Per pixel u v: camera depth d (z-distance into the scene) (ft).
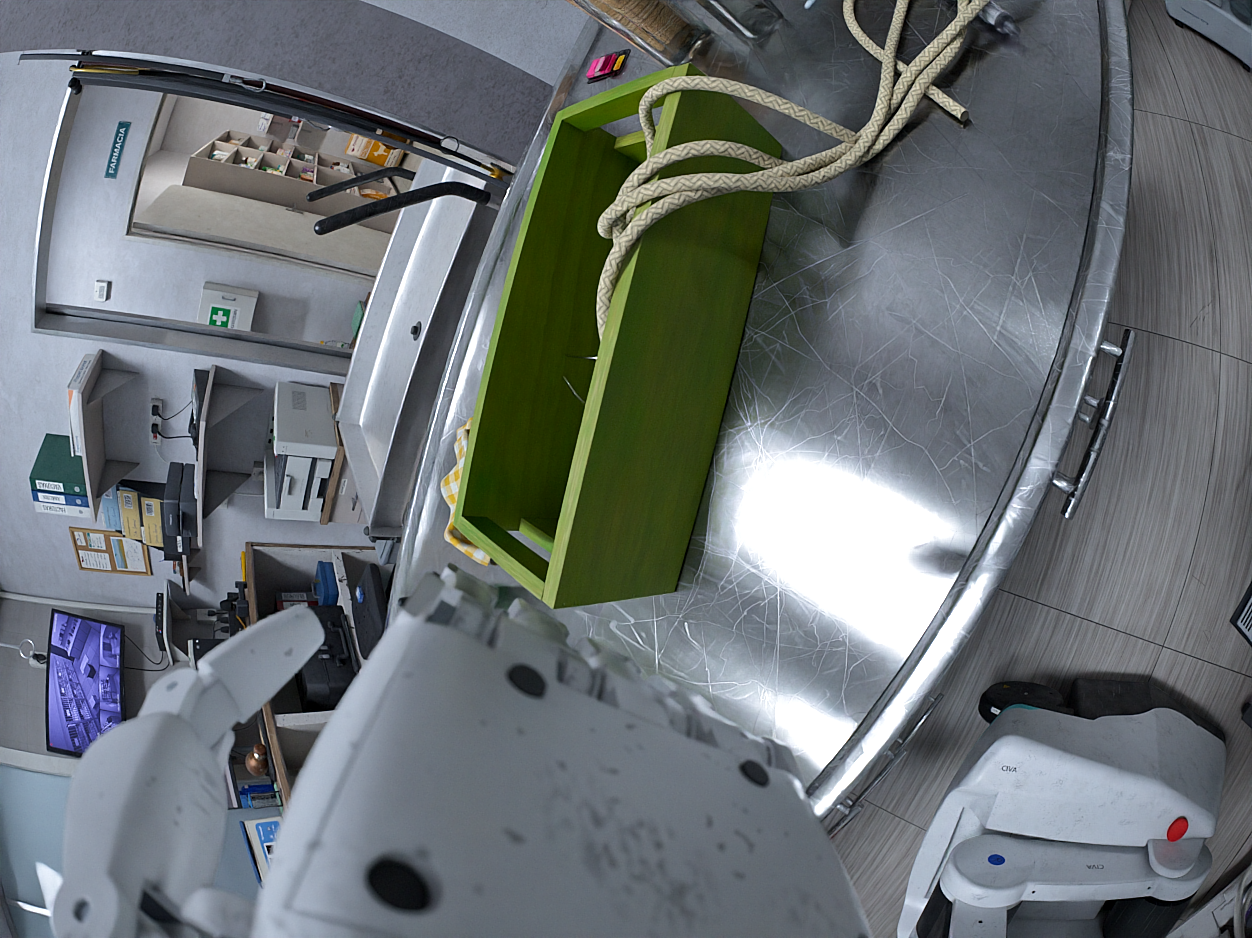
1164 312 1.953
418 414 3.720
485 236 3.262
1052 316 0.645
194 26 1.075
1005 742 1.739
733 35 1.174
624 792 0.168
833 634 0.906
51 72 1.297
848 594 0.895
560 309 1.280
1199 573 1.692
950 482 0.777
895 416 0.861
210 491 5.262
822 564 0.941
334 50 1.597
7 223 1.874
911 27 0.782
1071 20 0.480
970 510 0.746
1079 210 0.584
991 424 0.728
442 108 2.100
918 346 0.832
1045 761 1.547
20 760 2.268
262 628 0.260
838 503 0.931
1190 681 1.578
